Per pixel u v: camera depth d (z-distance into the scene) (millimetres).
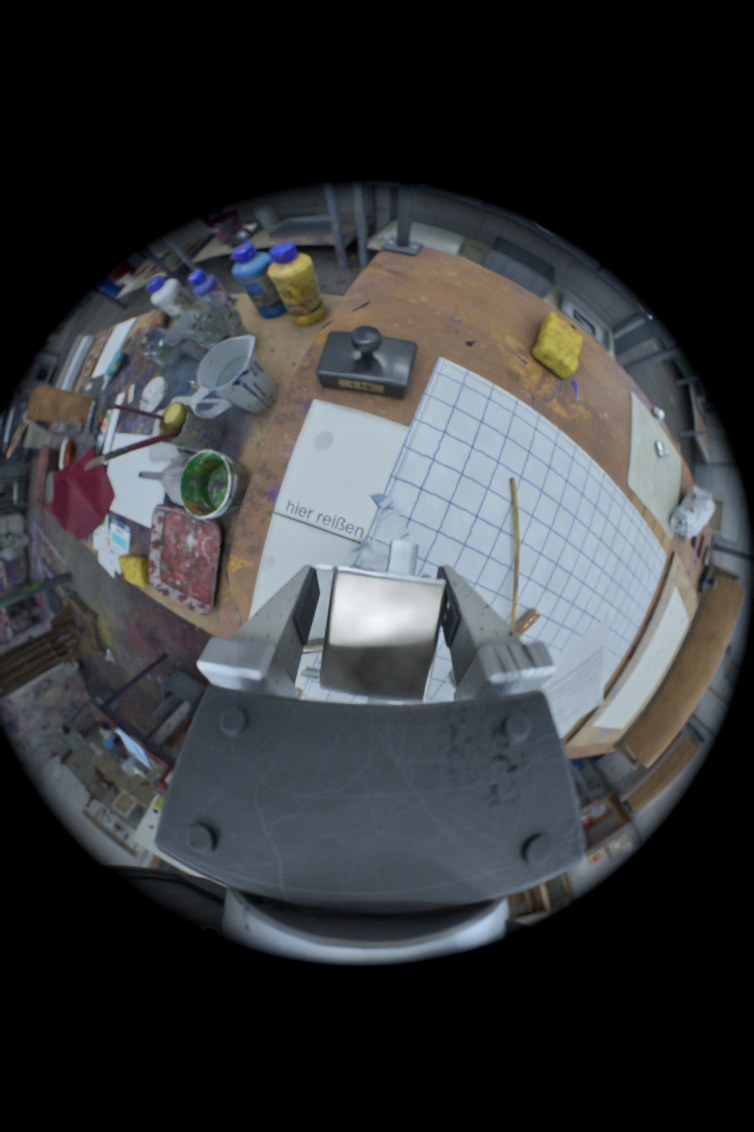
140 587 457
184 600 431
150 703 1665
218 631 326
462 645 73
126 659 1531
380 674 86
